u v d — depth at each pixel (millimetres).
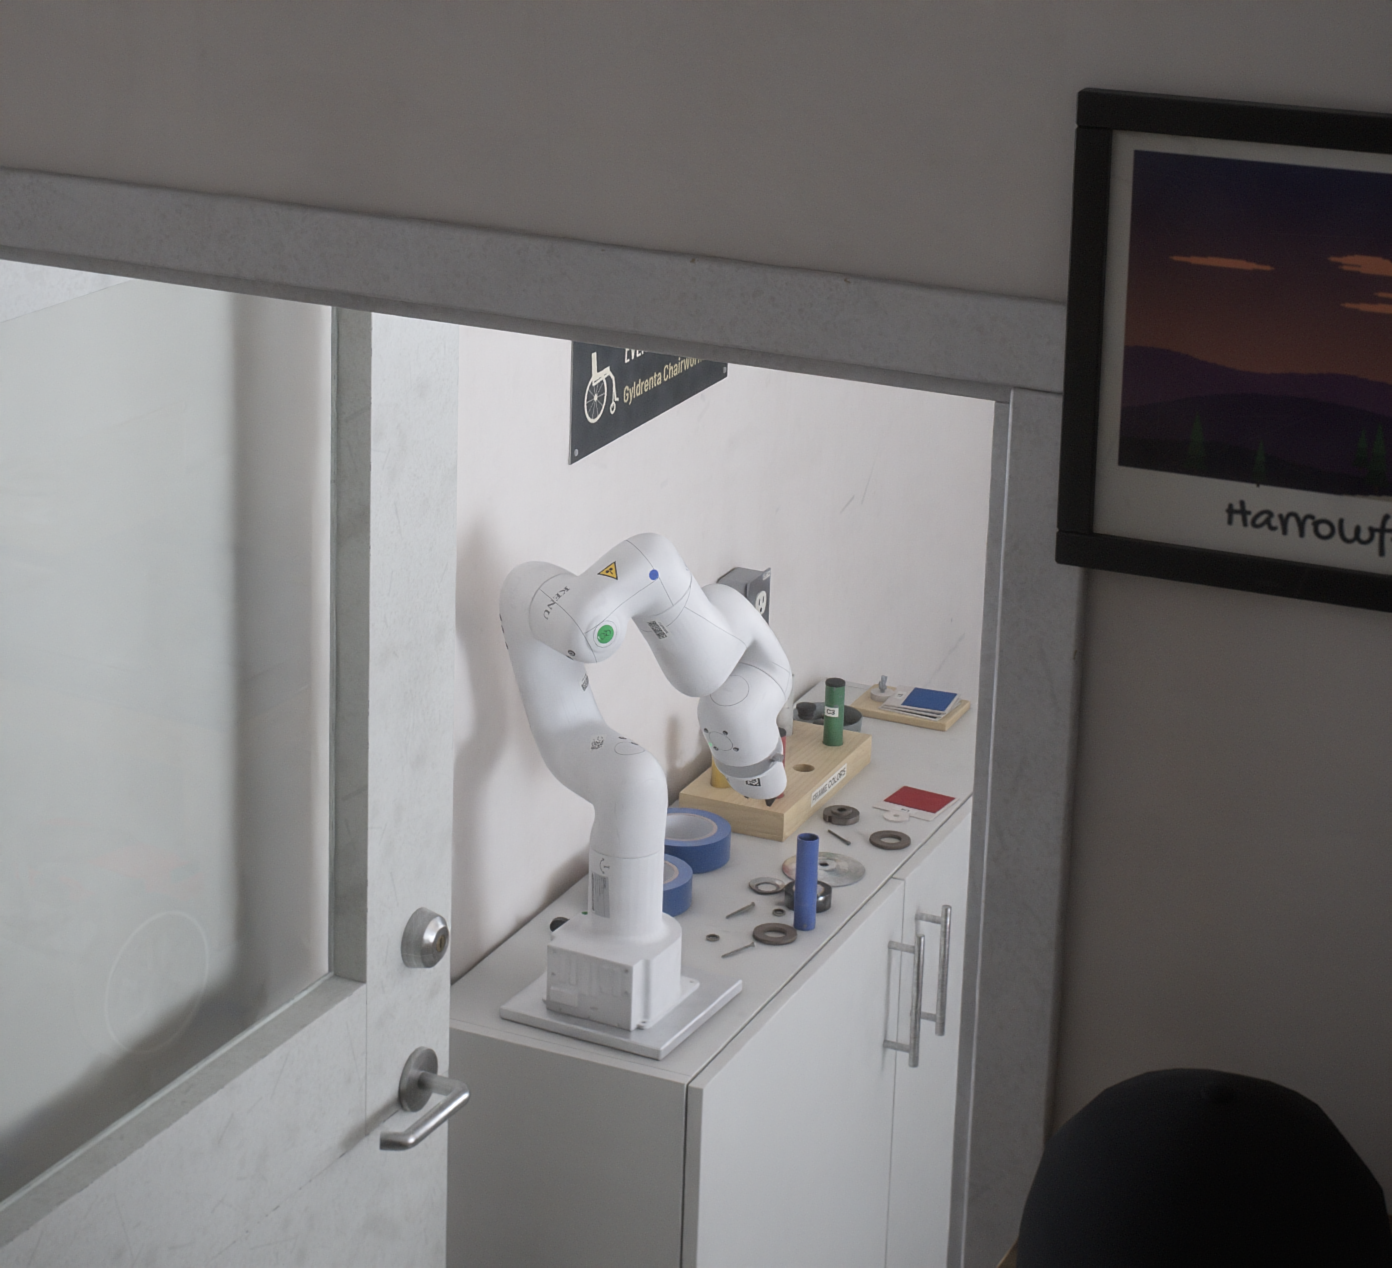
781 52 1690
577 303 1759
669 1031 3441
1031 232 1653
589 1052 3420
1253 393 1613
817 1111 3692
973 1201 1771
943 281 1679
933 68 1657
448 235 1784
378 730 3045
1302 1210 1519
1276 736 1654
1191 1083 1586
